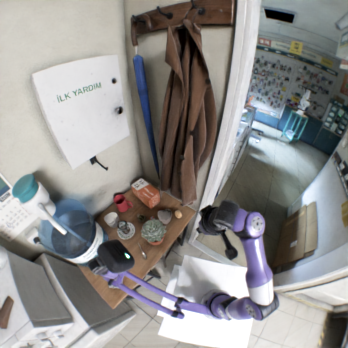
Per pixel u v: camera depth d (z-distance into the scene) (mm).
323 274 451
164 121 463
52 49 291
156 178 1033
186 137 437
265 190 1926
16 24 134
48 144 455
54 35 263
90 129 481
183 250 1356
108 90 464
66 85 330
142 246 724
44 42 252
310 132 2890
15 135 322
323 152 2863
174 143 510
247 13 211
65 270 605
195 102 377
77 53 374
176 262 1262
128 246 720
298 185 1971
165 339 700
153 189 894
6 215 349
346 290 354
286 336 516
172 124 442
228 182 2065
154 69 519
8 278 217
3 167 312
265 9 1152
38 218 504
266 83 3286
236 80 360
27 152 386
